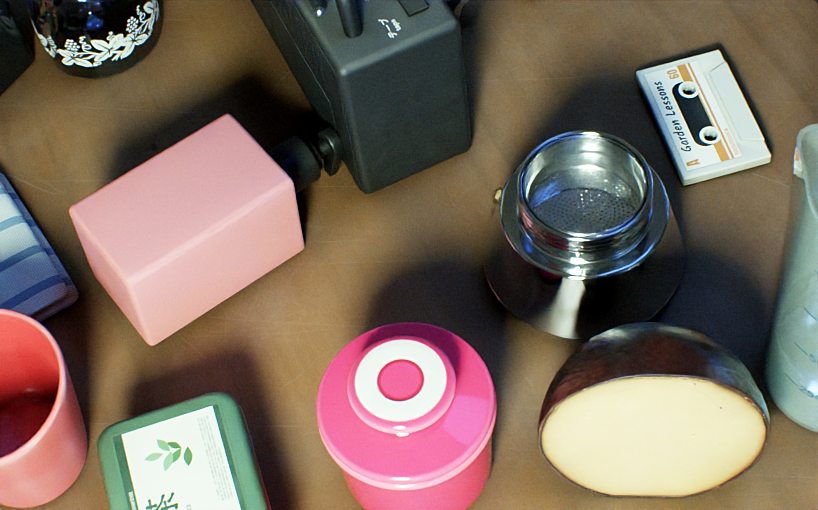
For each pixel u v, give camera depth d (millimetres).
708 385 730
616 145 855
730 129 945
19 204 972
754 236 909
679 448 776
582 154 873
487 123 981
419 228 938
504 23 1031
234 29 1055
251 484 782
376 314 905
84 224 861
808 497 807
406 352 759
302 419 869
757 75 981
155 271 843
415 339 765
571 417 760
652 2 1028
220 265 883
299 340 900
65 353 912
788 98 967
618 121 971
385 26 856
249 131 999
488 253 892
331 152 938
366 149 909
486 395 766
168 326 890
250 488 781
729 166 929
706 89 965
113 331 918
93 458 868
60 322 926
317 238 942
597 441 776
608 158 869
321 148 932
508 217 861
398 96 881
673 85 971
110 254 847
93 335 918
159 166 885
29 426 876
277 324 909
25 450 769
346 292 917
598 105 980
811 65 981
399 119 900
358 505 834
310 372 887
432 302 906
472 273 915
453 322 896
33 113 1030
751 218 916
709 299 886
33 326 813
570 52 1009
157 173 882
